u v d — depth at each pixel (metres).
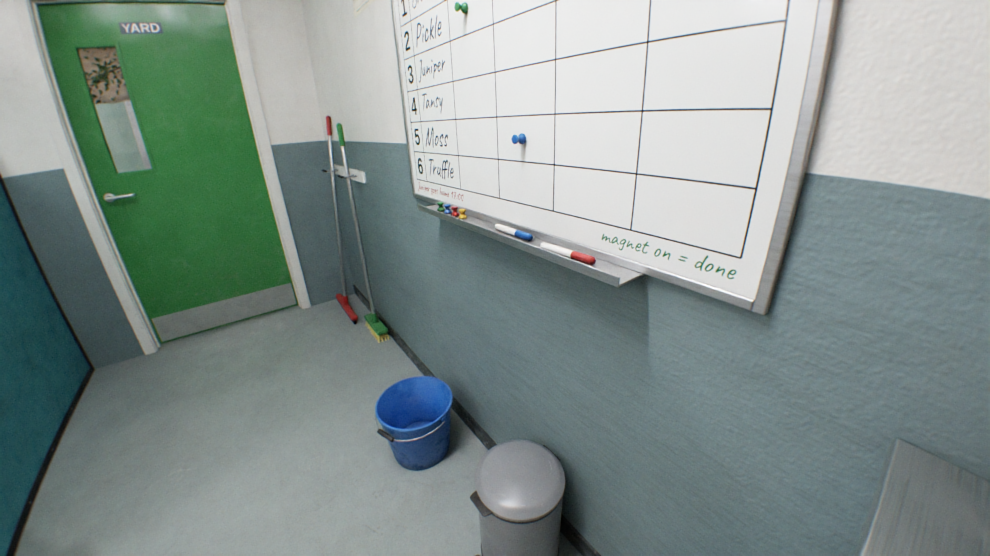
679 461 0.689
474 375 1.394
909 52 0.309
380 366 2.010
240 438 1.545
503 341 1.141
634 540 0.859
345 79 1.761
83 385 1.848
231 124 2.163
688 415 0.648
